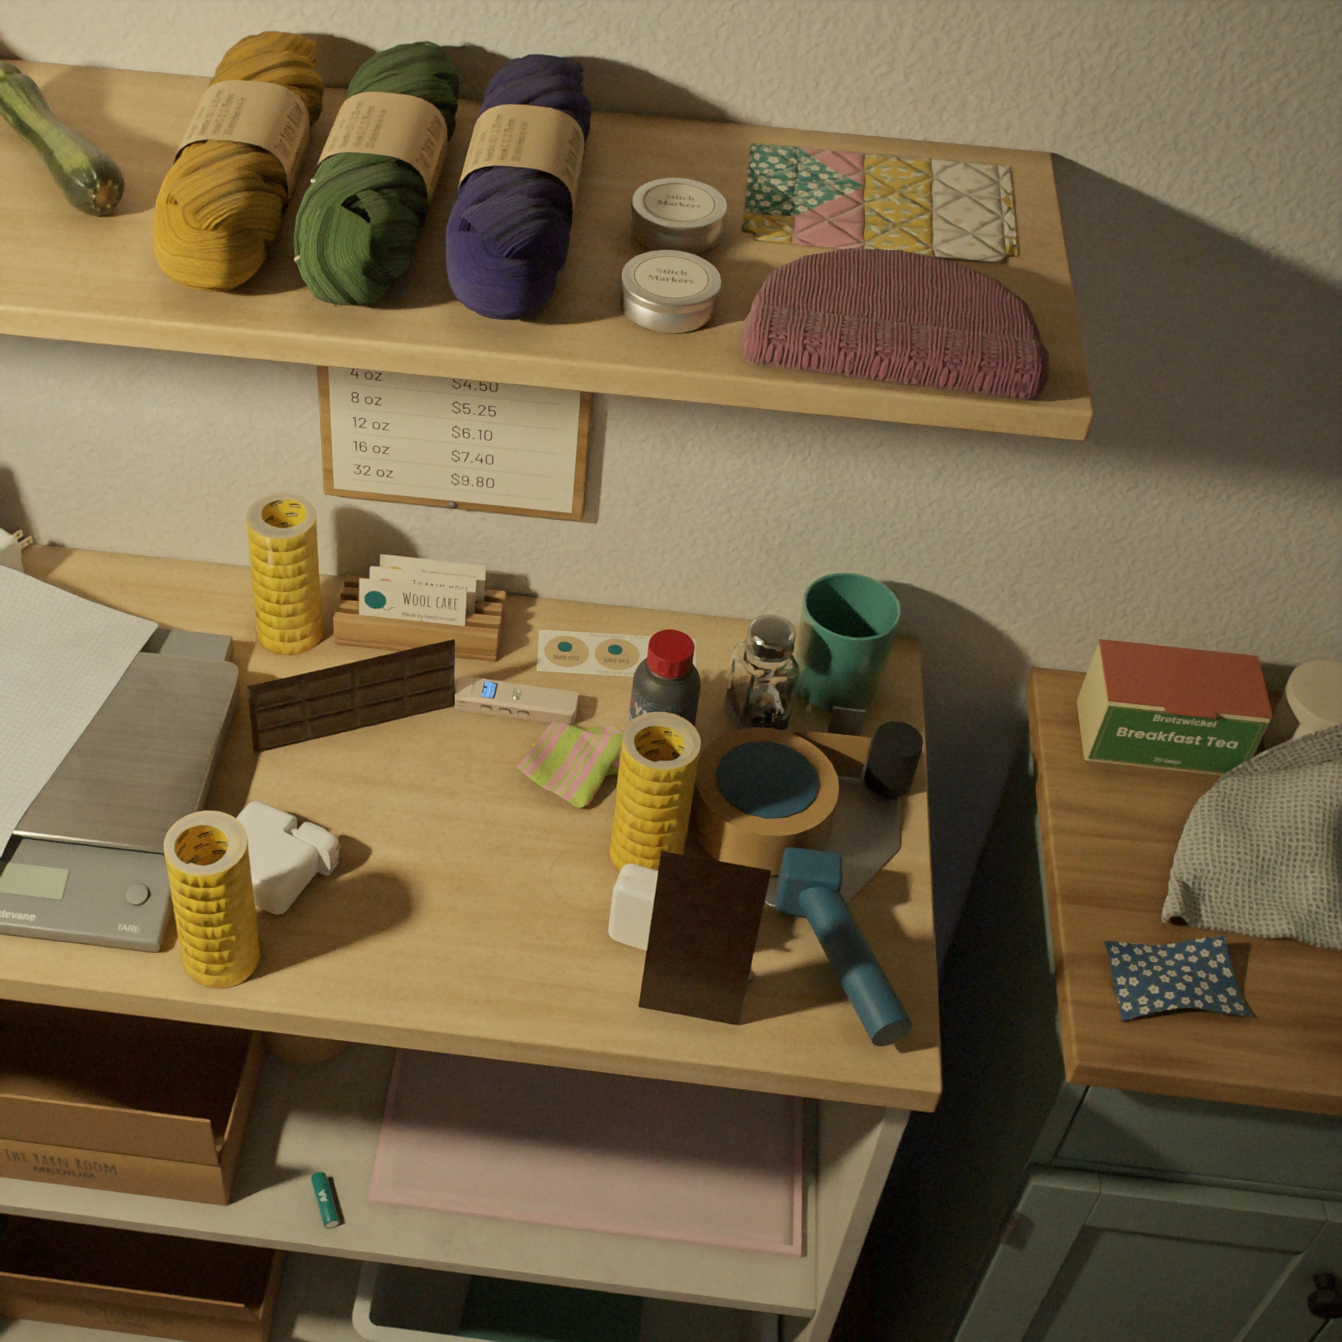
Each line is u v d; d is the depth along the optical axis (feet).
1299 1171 4.690
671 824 4.421
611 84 4.142
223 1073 5.651
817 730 4.960
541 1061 4.297
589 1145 5.501
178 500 5.206
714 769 4.622
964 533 4.949
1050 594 5.067
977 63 4.004
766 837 4.484
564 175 3.653
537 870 4.595
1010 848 5.421
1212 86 3.976
